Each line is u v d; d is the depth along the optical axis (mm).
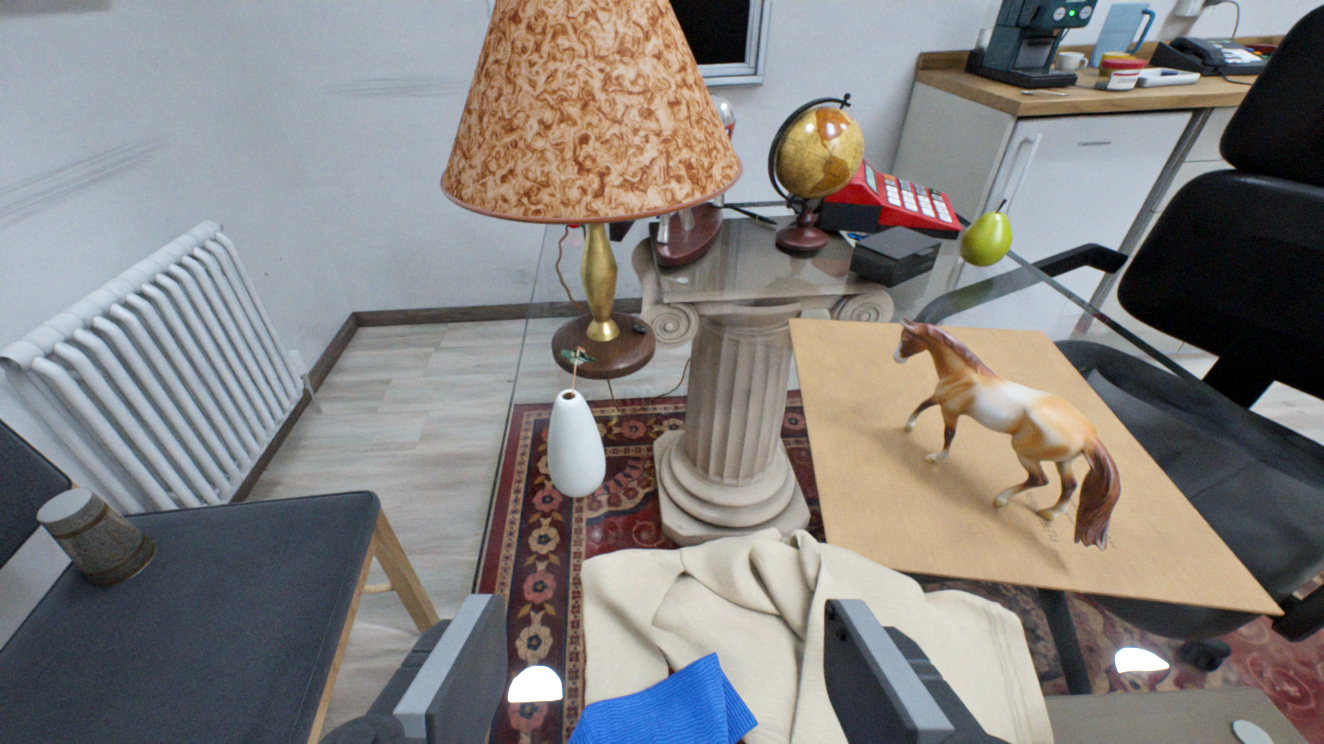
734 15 1687
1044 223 1576
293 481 1617
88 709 676
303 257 1942
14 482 773
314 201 2001
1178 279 1034
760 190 2028
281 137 1846
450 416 1827
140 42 1300
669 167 507
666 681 405
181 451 1204
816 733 381
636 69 486
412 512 1506
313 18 1664
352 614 858
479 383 1968
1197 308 1016
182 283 1250
